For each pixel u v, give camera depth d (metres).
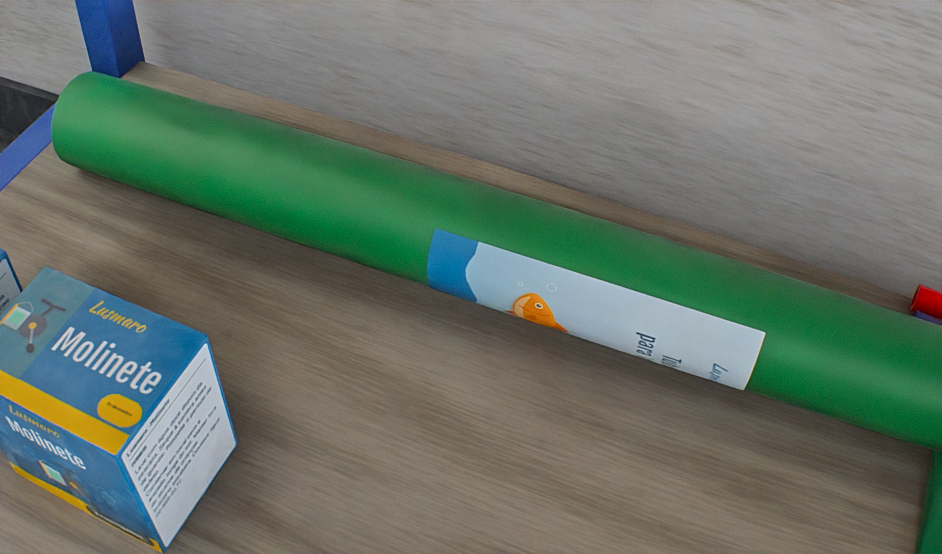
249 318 0.600
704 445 0.544
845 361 0.510
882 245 0.671
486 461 0.534
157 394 0.438
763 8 0.588
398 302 0.613
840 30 0.575
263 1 0.759
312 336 0.592
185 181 0.621
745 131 0.658
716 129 0.667
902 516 0.510
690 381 0.576
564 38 0.668
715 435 0.549
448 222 0.571
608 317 0.548
